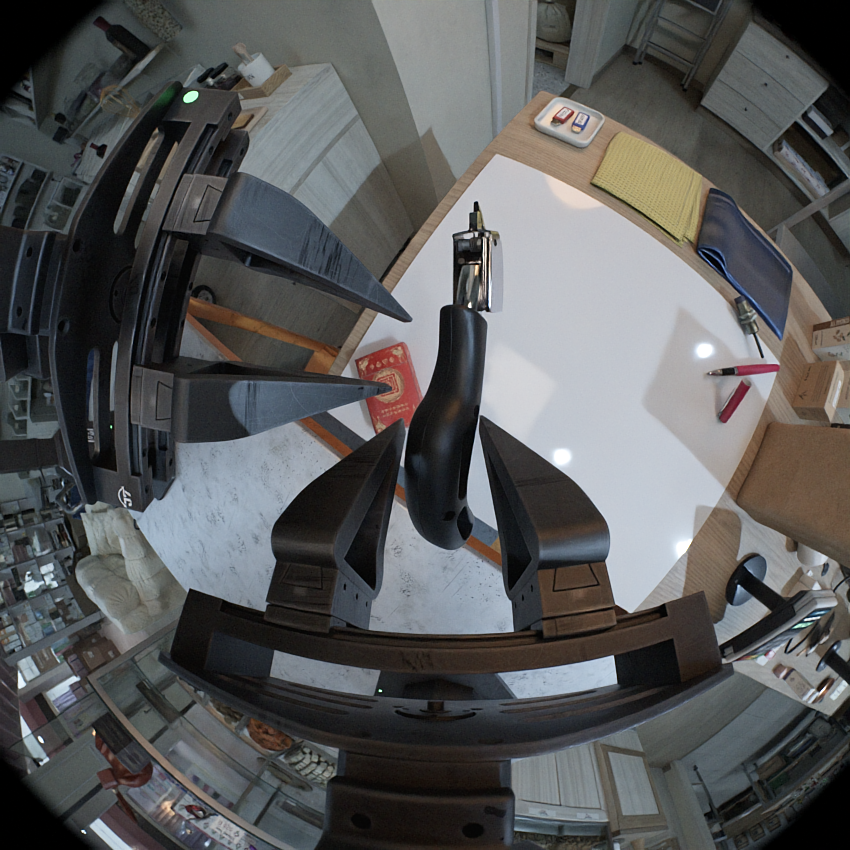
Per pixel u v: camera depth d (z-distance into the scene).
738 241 0.212
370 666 0.052
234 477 0.348
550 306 0.287
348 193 0.676
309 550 0.066
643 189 0.239
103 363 0.061
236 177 0.050
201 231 0.057
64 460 0.216
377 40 0.232
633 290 0.264
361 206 0.759
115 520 1.071
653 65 0.697
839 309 0.509
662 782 0.896
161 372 0.065
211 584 0.387
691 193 0.221
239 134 0.063
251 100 0.345
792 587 0.218
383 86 0.359
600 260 0.269
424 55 0.300
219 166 0.066
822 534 0.107
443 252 0.304
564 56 0.783
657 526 0.278
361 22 0.190
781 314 0.207
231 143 0.063
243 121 0.332
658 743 1.085
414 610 0.310
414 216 0.976
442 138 0.564
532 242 0.283
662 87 0.740
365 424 0.338
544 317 0.289
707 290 0.240
